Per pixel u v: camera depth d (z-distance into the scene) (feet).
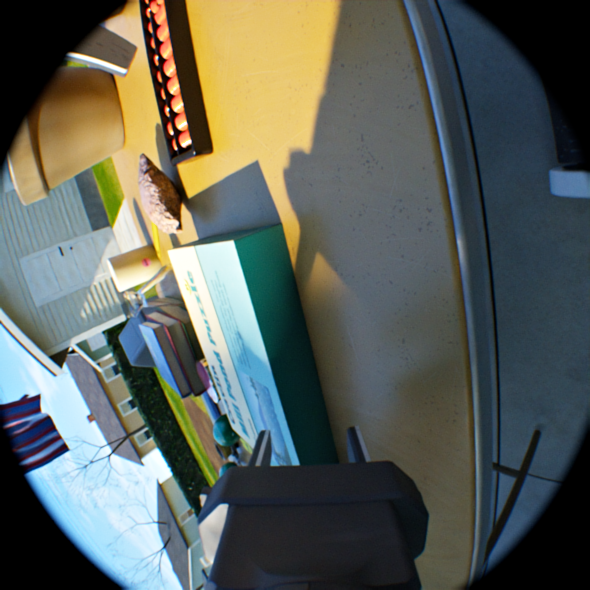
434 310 0.523
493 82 1.959
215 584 0.293
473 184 2.395
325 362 0.860
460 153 0.443
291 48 0.541
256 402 0.981
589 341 2.022
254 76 0.649
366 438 0.840
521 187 2.108
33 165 1.230
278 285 0.782
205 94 0.831
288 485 0.443
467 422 0.548
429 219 0.469
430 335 0.548
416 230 0.494
